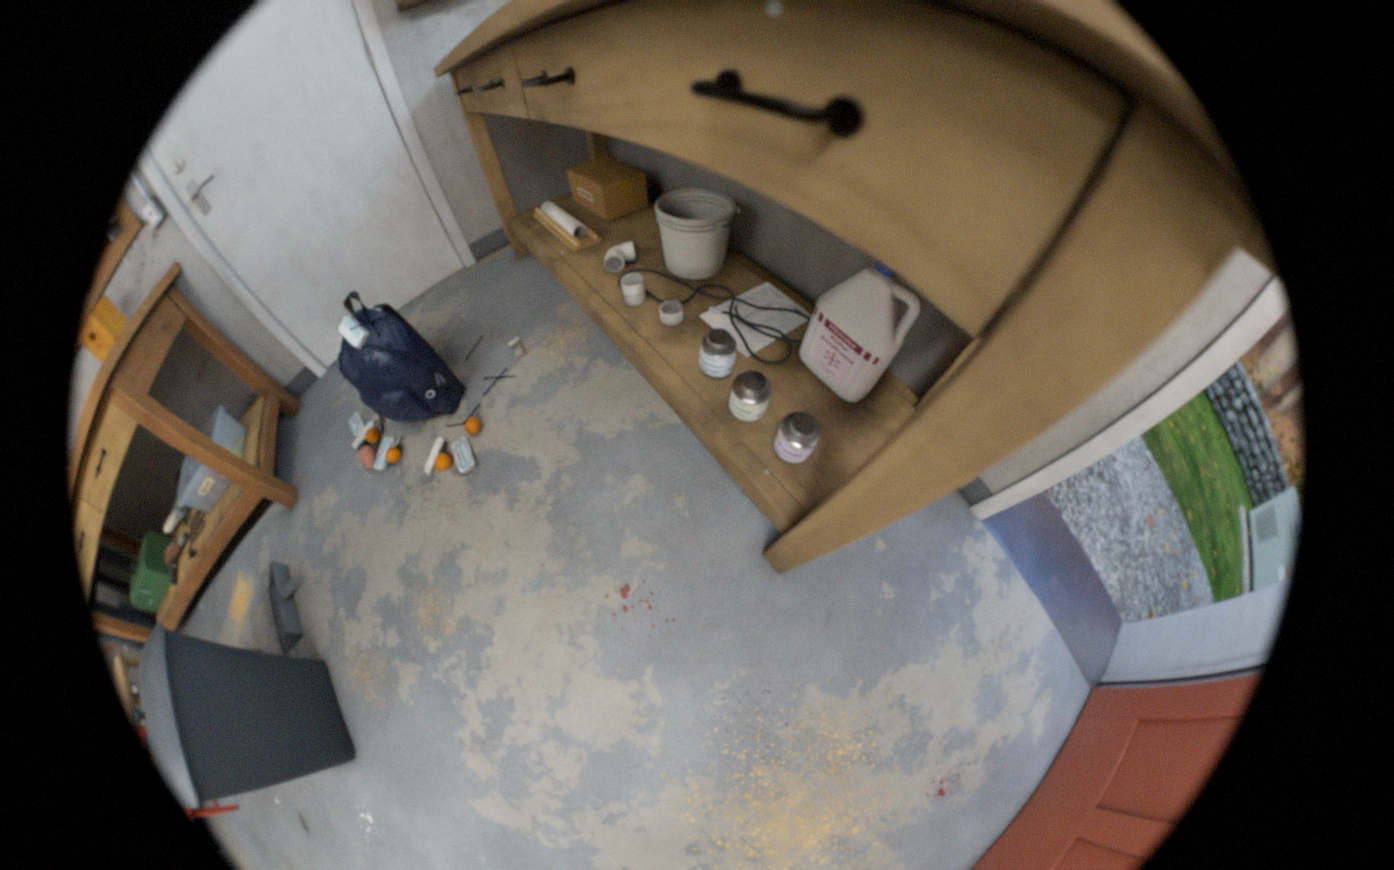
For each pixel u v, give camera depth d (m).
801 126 0.153
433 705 0.579
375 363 0.647
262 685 0.314
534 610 0.705
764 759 0.555
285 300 0.740
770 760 0.553
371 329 0.632
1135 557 0.634
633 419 0.918
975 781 0.447
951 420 0.189
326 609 0.651
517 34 0.245
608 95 0.251
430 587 0.714
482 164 0.864
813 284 0.875
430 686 0.601
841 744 0.557
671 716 0.607
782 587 0.727
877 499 0.305
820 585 0.725
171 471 0.484
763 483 0.626
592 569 0.750
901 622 0.673
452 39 0.496
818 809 0.485
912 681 0.607
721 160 0.222
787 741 0.572
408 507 0.807
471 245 1.230
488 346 1.057
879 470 0.281
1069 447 0.457
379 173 0.726
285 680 0.395
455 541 0.771
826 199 0.180
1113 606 0.576
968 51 0.055
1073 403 0.108
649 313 0.818
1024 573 0.686
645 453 0.875
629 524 0.796
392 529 0.777
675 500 0.821
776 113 0.127
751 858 0.432
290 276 0.703
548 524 0.795
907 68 0.083
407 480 0.844
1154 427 0.906
